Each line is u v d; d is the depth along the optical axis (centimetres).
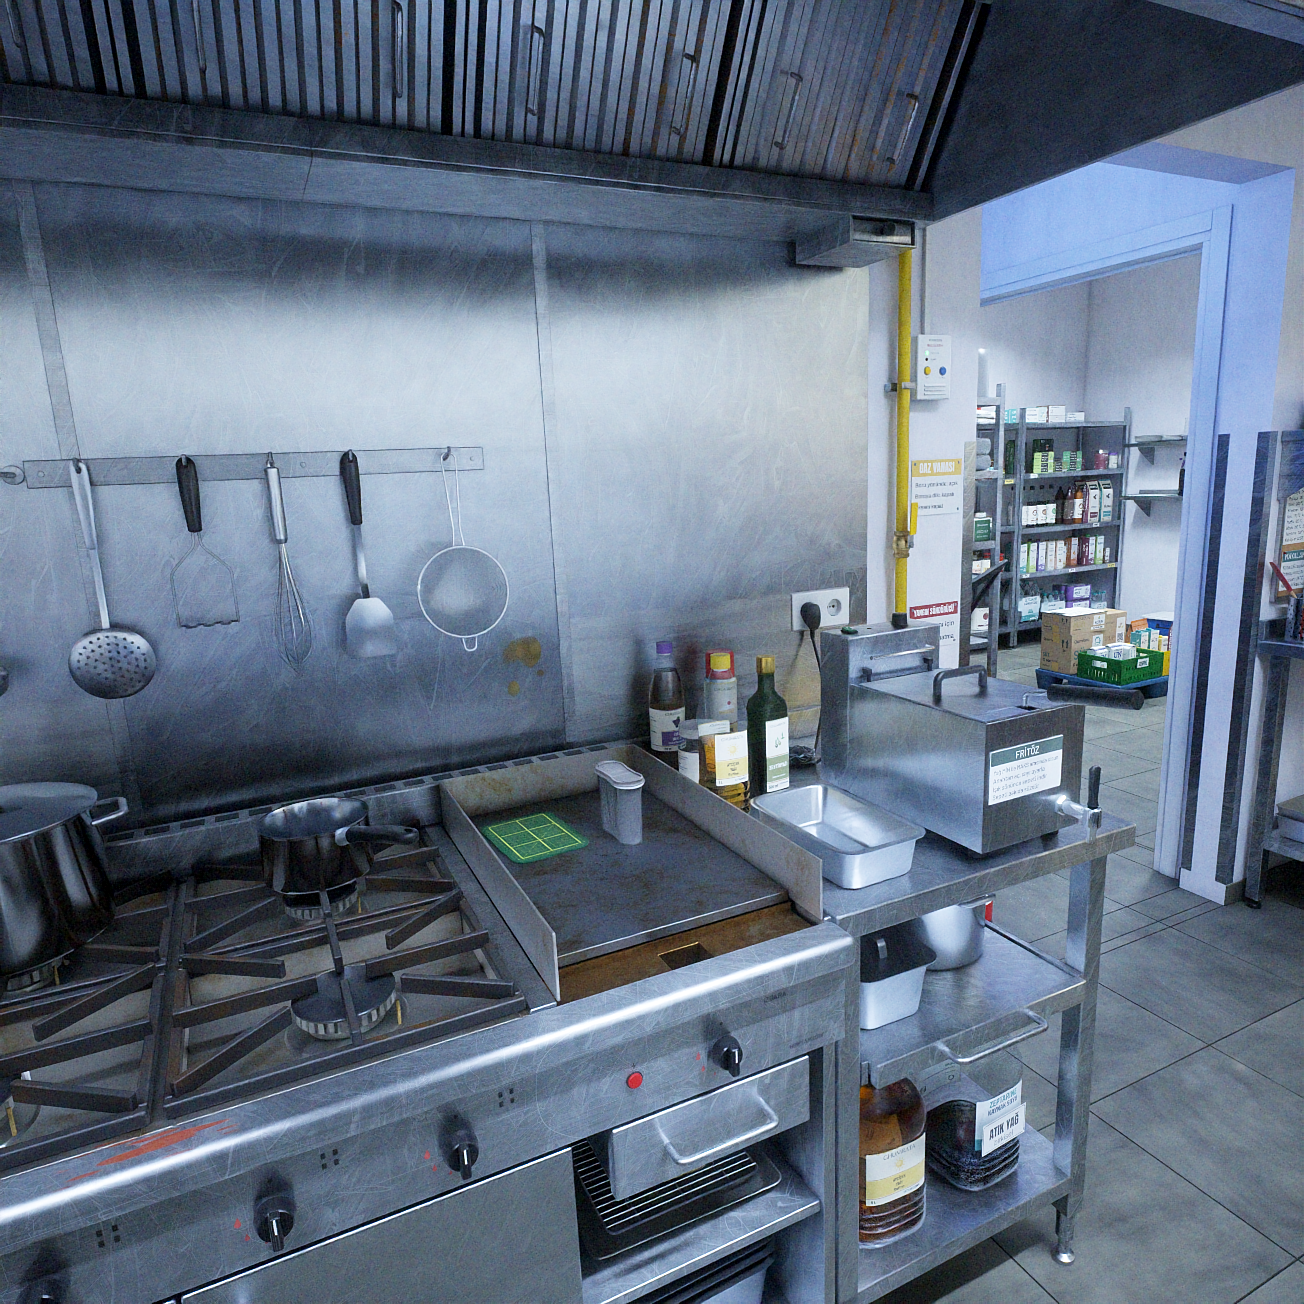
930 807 137.0
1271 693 267.4
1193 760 286.9
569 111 133.9
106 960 112.1
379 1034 102.5
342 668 150.9
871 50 146.1
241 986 113.1
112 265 127.2
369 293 142.8
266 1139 82.6
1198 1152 184.8
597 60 130.8
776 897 121.7
